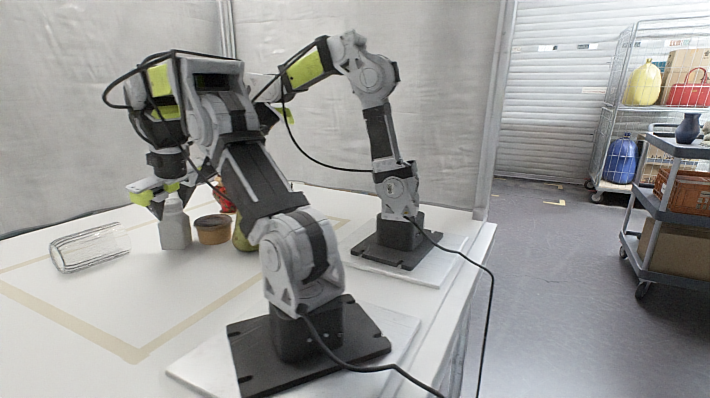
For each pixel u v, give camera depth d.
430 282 0.604
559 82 4.339
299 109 1.150
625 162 3.728
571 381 1.555
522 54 4.426
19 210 0.803
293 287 0.391
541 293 2.191
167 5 1.006
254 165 0.458
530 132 4.617
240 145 0.467
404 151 1.017
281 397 0.383
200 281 0.616
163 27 1.007
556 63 4.302
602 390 1.515
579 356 1.696
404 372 0.404
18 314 0.530
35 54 0.778
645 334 1.858
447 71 0.910
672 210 2.027
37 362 0.443
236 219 0.701
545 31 4.268
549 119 4.489
